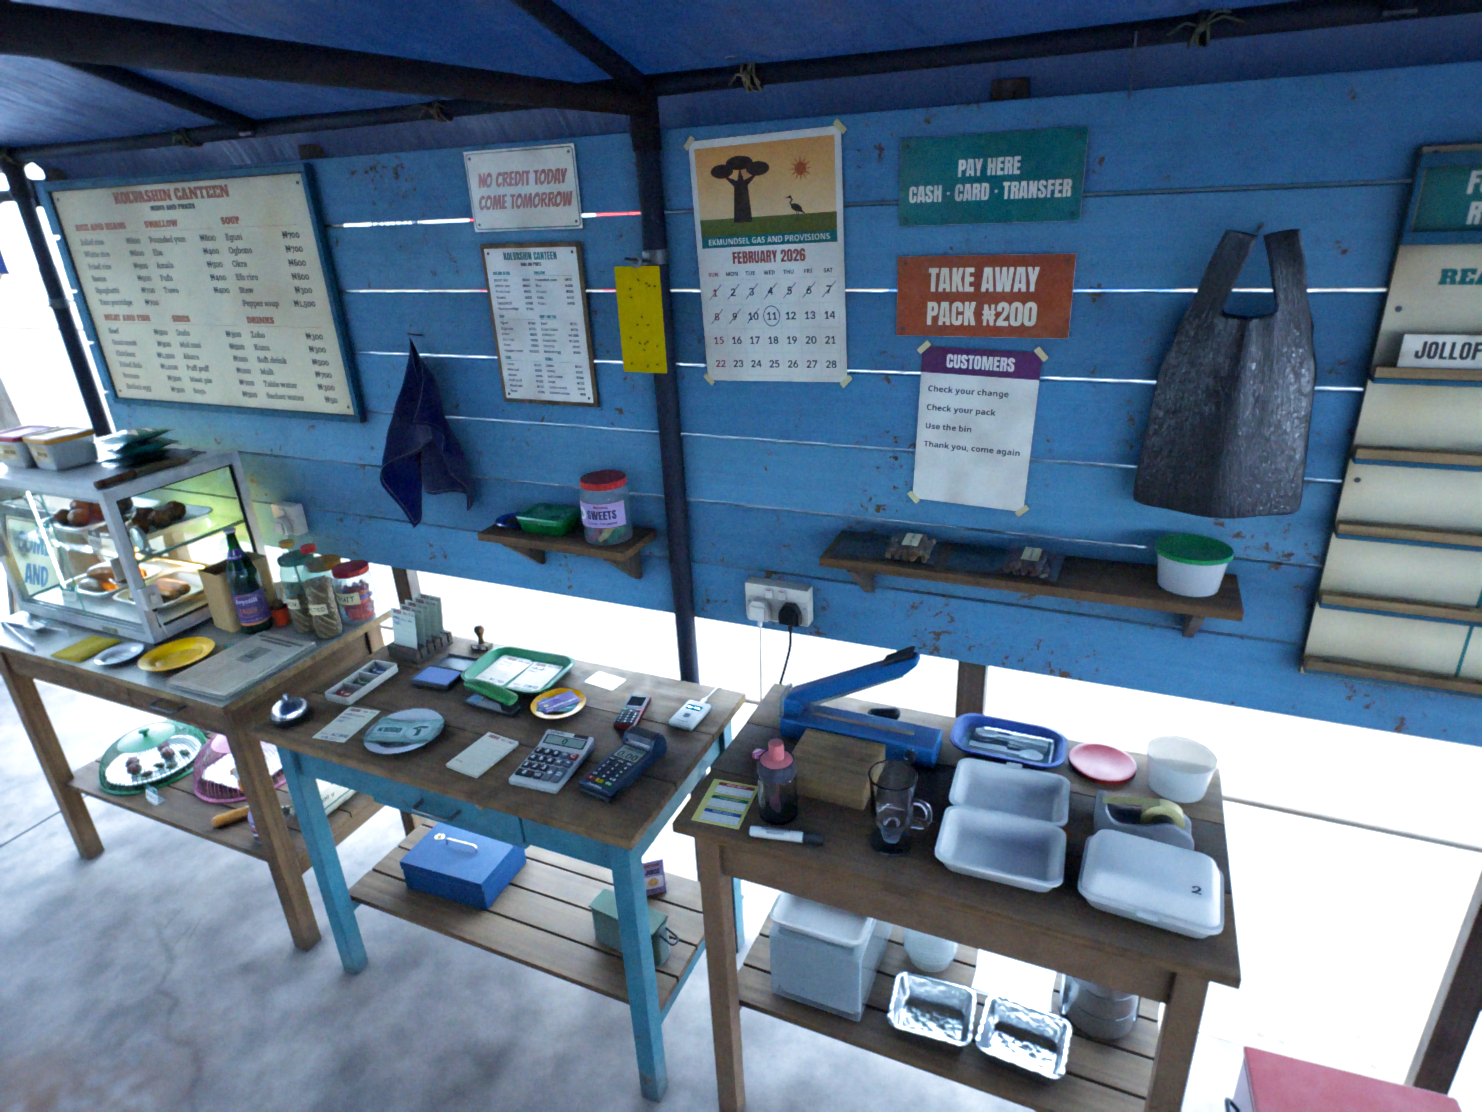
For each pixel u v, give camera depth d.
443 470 2.141
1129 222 1.379
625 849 1.610
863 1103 1.858
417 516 2.165
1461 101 1.168
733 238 1.652
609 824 1.595
